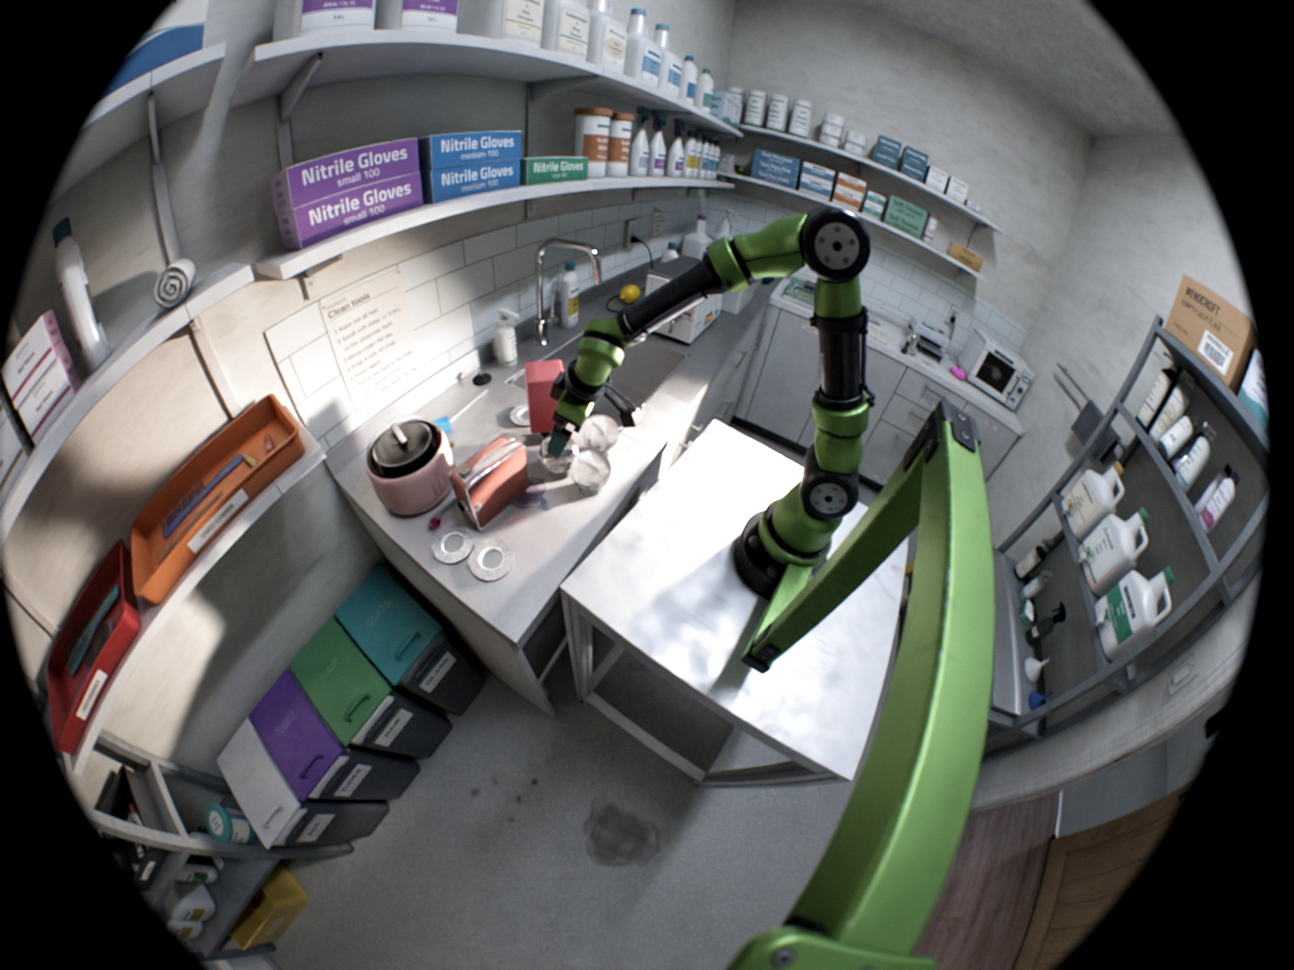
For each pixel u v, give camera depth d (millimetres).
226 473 390
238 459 412
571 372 536
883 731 83
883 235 1649
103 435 163
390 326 710
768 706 465
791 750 422
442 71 432
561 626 1238
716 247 348
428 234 693
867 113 1245
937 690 72
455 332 905
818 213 279
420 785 908
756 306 1624
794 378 1978
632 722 1082
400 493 607
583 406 548
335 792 539
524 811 924
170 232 184
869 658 515
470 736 1077
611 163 925
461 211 525
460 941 520
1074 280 871
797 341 1843
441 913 584
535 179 682
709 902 725
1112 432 601
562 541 669
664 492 736
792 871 784
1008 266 1258
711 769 980
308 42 139
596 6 506
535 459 803
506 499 692
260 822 330
